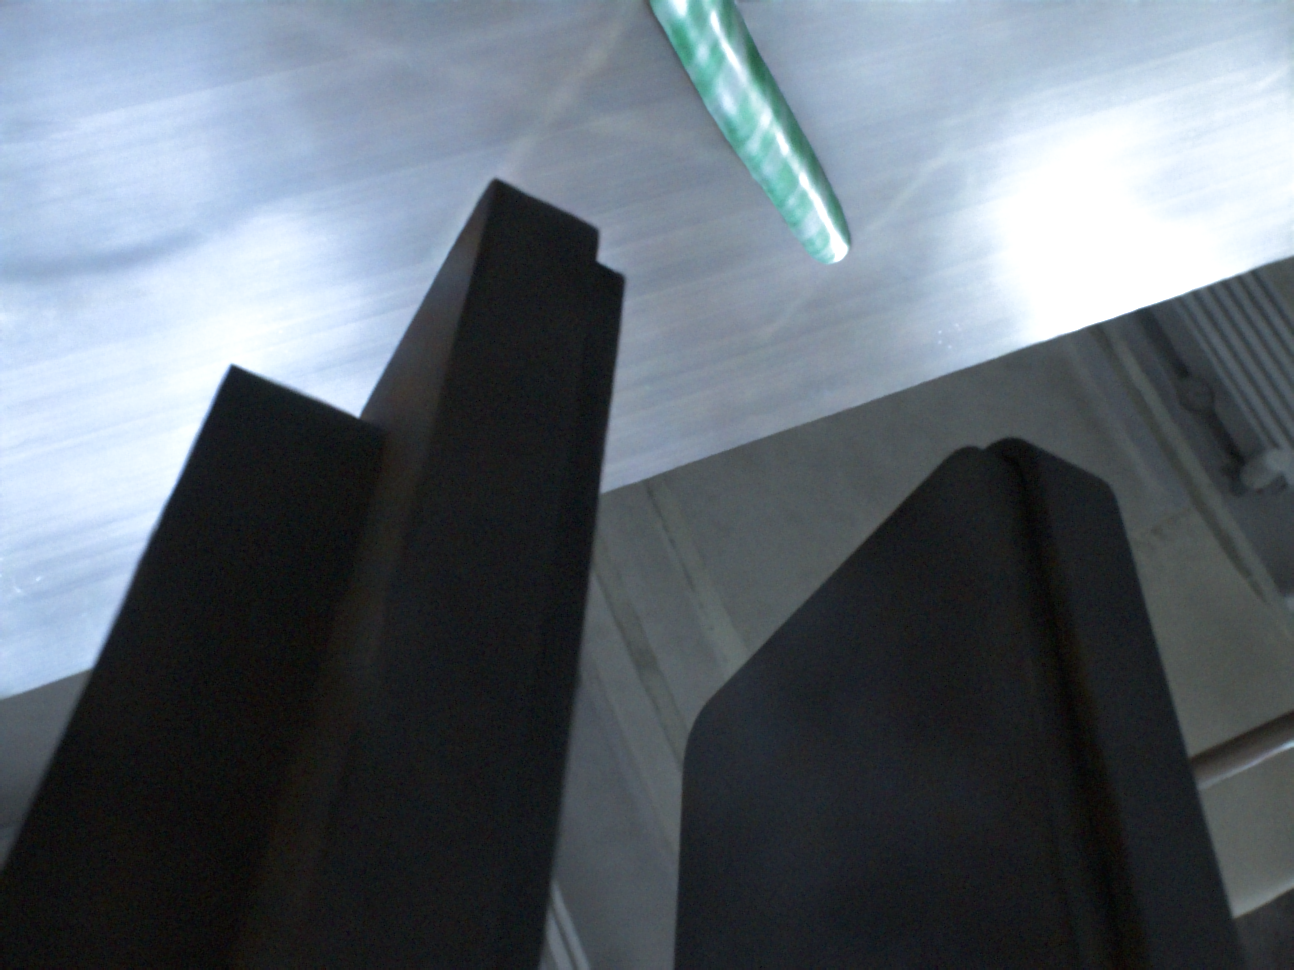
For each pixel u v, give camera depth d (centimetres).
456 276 5.9
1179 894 5.1
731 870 7.4
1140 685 5.9
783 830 7.0
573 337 5.5
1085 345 253.3
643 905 202.4
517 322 5.4
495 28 12.7
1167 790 5.5
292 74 12.2
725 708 8.3
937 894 5.7
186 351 15.4
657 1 12.3
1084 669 5.7
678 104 15.0
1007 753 5.6
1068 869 5.1
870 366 24.8
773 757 7.5
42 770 199.8
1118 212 23.0
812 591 211.2
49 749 201.2
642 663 188.2
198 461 5.2
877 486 220.1
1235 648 177.3
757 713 7.9
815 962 6.3
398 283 15.9
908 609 6.8
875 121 17.1
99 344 14.6
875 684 6.8
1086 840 5.2
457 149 14.1
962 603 6.4
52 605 19.8
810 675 7.5
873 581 7.3
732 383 22.8
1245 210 25.5
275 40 11.7
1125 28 17.5
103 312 14.1
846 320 22.4
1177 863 5.2
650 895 203.1
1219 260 27.5
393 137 13.5
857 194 18.6
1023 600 6.1
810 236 17.4
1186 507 184.9
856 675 7.0
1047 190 21.1
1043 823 5.3
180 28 11.2
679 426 23.6
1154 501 225.2
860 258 20.5
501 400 5.0
